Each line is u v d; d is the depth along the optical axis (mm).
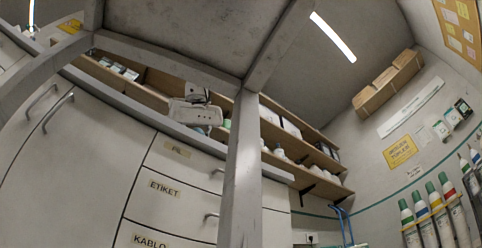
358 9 1440
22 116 182
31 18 1014
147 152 419
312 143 2164
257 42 268
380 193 1448
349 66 1992
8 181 100
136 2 209
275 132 1537
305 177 1399
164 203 351
